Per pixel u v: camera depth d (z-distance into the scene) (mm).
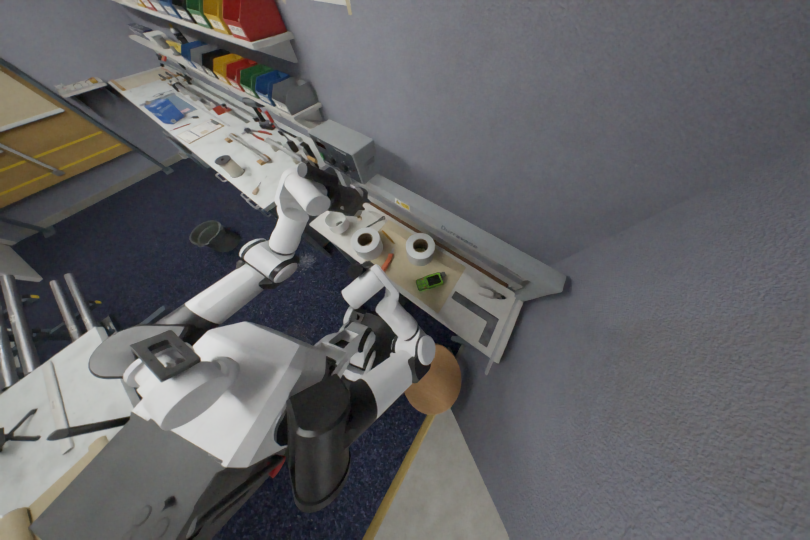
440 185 949
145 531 208
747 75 284
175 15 860
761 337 232
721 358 253
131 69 1938
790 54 254
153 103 1371
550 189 624
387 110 781
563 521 305
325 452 261
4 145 1576
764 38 257
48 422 605
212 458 248
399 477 1122
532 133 532
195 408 228
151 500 221
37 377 666
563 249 783
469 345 1007
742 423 210
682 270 362
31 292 1635
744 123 317
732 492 192
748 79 286
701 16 273
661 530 217
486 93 524
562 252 798
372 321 1402
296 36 761
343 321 1419
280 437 293
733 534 179
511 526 373
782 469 176
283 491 1085
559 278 629
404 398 1323
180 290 1673
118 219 2059
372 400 342
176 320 356
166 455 246
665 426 265
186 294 1656
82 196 2083
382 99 753
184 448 251
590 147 475
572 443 364
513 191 718
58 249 1858
